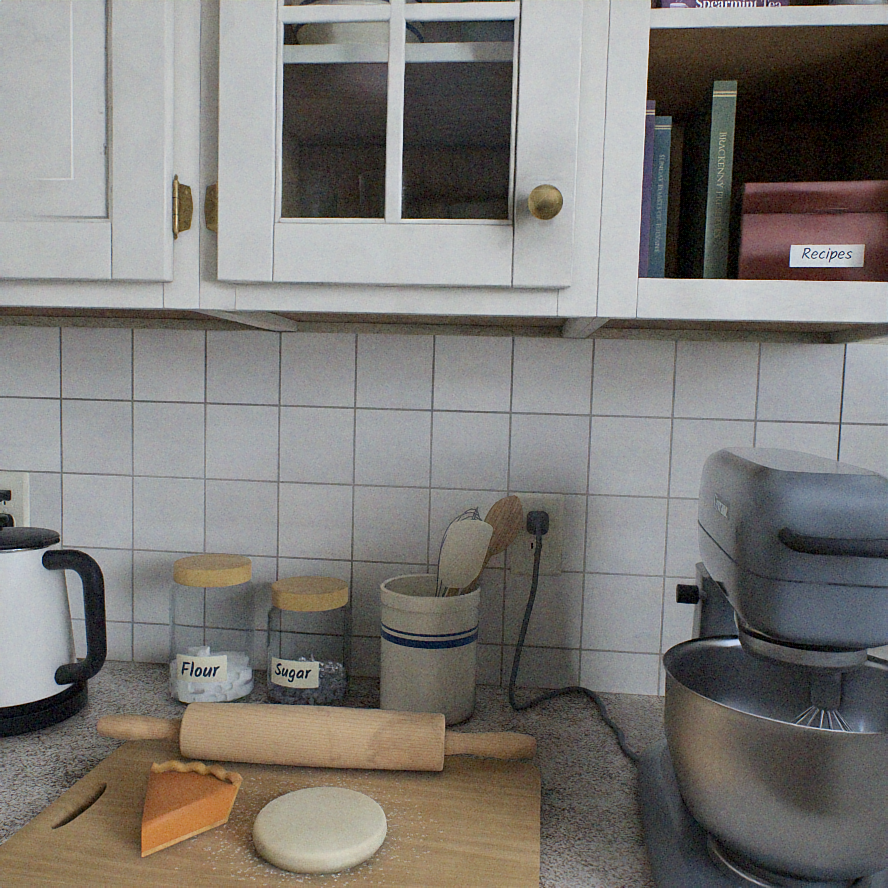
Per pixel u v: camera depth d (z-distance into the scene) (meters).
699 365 1.061
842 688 0.715
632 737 0.962
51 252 0.805
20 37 0.794
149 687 1.075
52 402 1.156
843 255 0.809
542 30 0.741
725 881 0.625
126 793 0.761
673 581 1.086
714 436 1.066
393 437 1.110
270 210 0.779
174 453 1.143
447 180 1.079
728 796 0.585
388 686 0.991
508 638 1.114
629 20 0.752
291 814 0.691
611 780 0.853
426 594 1.079
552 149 0.748
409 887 0.630
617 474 1.083
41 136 0.799
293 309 0.805
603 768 0.880
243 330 1.129
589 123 0.763
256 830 0.672
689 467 1.072
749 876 0.616
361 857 0.652
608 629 1.099
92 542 1.165
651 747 0.865
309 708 0.826
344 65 0.816
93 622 0.941
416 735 0.801
